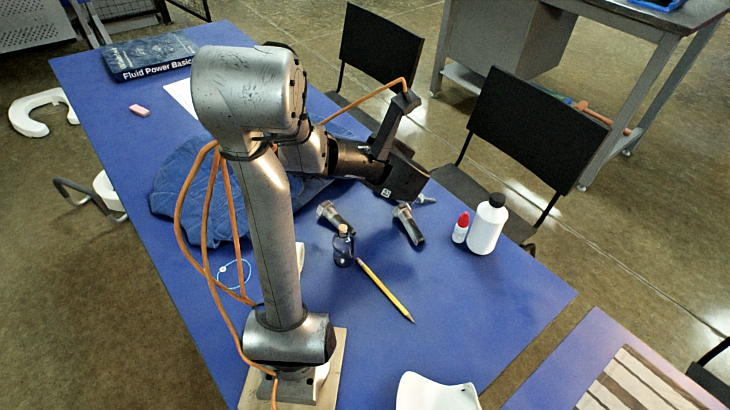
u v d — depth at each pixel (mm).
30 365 1315
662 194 2046
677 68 1883
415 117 2428
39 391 1261
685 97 2753
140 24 3098
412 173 690
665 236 1845
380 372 618
